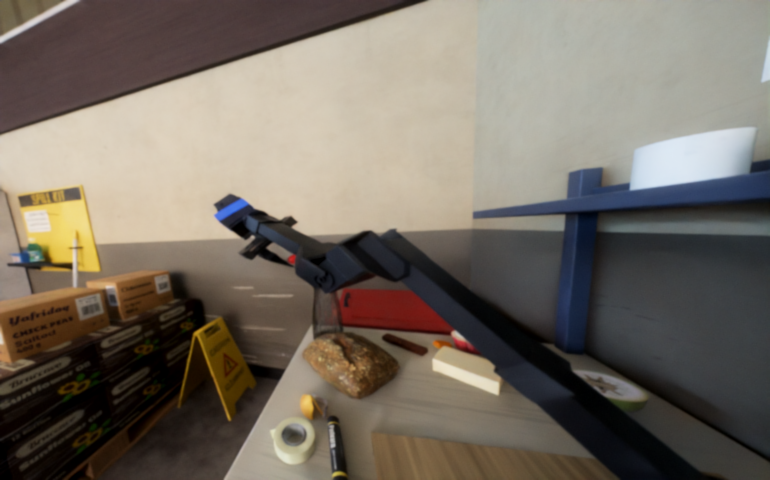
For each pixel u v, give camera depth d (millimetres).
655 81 348
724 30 280
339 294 1201
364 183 1075
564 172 513
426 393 382
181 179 1378
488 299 866
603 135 426
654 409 329
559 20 509
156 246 1526
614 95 405
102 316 999
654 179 234
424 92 947
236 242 1336
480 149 879
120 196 1548
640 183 245
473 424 319
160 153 1393
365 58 990
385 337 558
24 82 1601
